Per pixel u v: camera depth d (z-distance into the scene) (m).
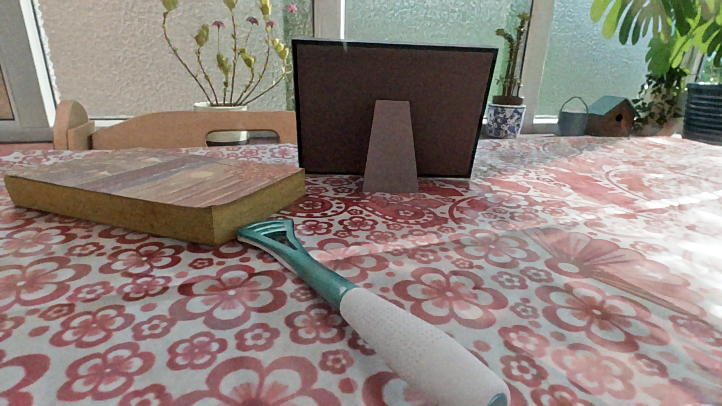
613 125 1.573
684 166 0.468
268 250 0.209
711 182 0.400
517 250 0.230
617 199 0.332
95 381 0.126
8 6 0.990
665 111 1.590
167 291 0.175
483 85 0.325
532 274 0.203
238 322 0.157
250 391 0.124
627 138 0.631
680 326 0.166
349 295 0.145
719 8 1.298
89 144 0.520
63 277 0.183
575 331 0.160
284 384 0.127
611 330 0.161
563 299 0.182
